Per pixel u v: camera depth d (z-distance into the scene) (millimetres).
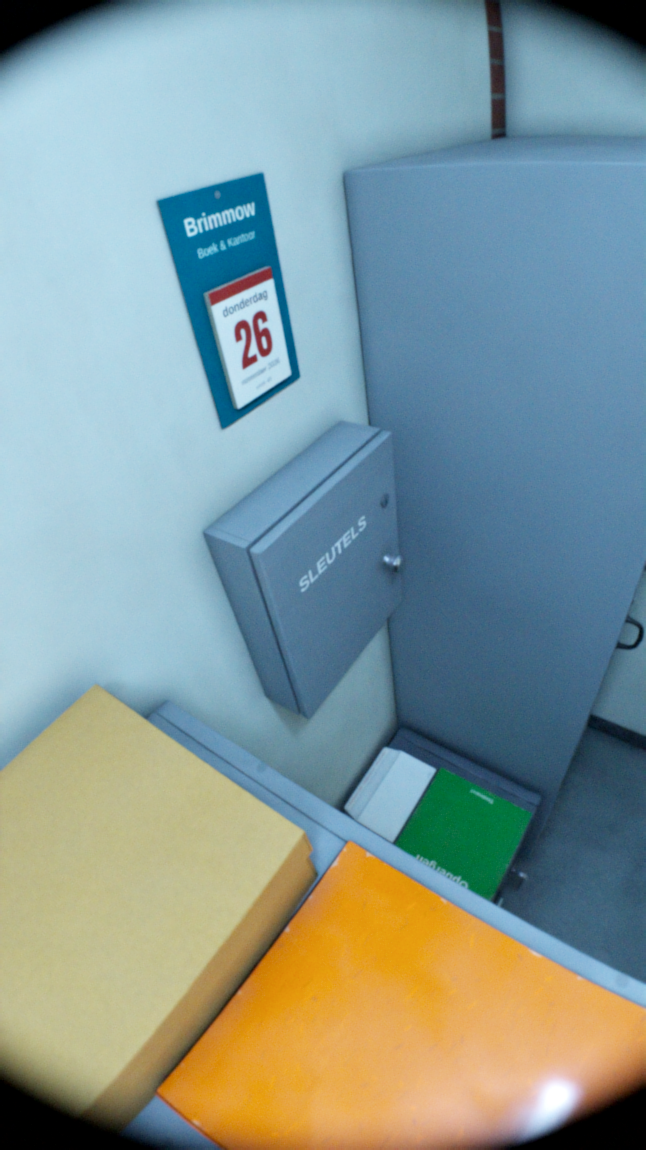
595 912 1462
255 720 877
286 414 699
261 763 575
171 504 588
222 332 556
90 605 541
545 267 569
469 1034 358
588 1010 359
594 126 854
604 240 516
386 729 1450
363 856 479
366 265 695
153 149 431
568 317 590
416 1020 370
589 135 855
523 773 1275
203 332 545
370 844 496
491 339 662
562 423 677
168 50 400
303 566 678
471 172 547
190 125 449
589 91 817
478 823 1229
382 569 878
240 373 596
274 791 549
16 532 452
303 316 664
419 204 603
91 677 571
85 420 473
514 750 1234
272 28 471
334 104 579
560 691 1008
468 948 408
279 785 553
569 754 1117
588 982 375
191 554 637
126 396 500
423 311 691
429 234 620
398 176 594
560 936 1432
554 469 726
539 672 1009
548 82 844
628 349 572
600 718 1860
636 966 1332
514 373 673
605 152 555
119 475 522
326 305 693
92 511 509
